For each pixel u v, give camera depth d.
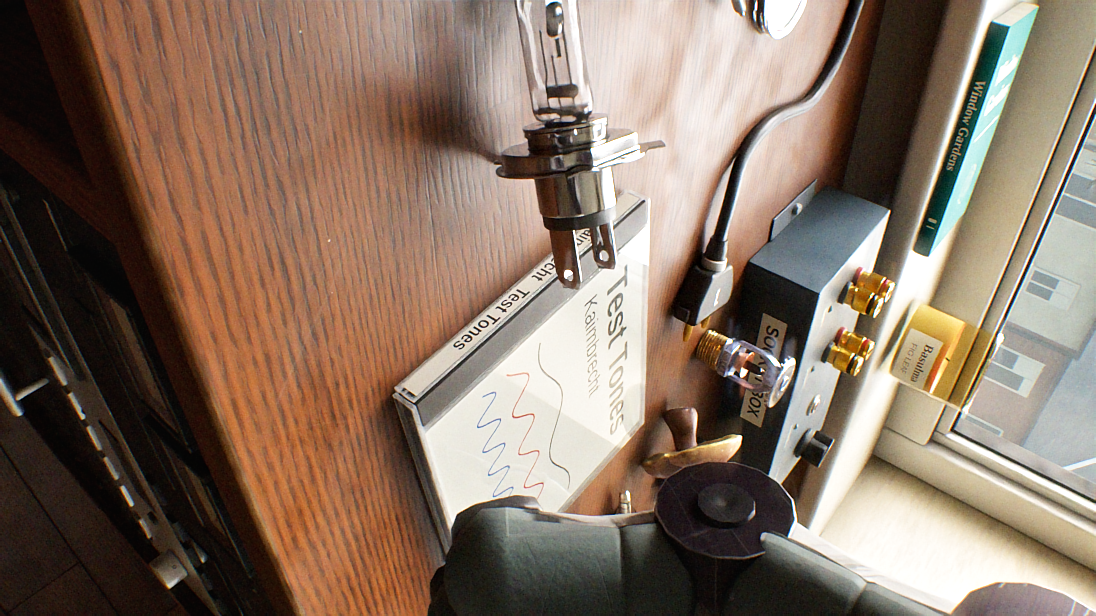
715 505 0.079
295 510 0.234
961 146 0.505
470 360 0.257
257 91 0.166
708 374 0.492
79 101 0.146
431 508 0.296
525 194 0.261
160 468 0.423
